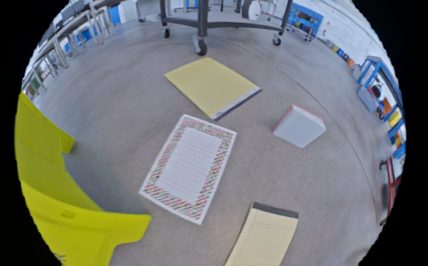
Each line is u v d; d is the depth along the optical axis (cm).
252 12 43.6
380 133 40.8
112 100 34.6
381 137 37.9
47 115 32.2
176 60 46.5
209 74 40.2
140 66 45.1
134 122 30.2
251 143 28.6
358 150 28.7
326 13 202.4
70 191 8.5
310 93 41.8
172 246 17.0
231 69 43.7
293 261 13.7
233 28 86.0
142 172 24.0
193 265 15.1
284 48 70.5
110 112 31.9
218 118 30.9
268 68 47.3
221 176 24.7
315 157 27.1
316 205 20.6
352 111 42.7
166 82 38.4
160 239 17.5
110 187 21.4
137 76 41.0
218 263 15.5
